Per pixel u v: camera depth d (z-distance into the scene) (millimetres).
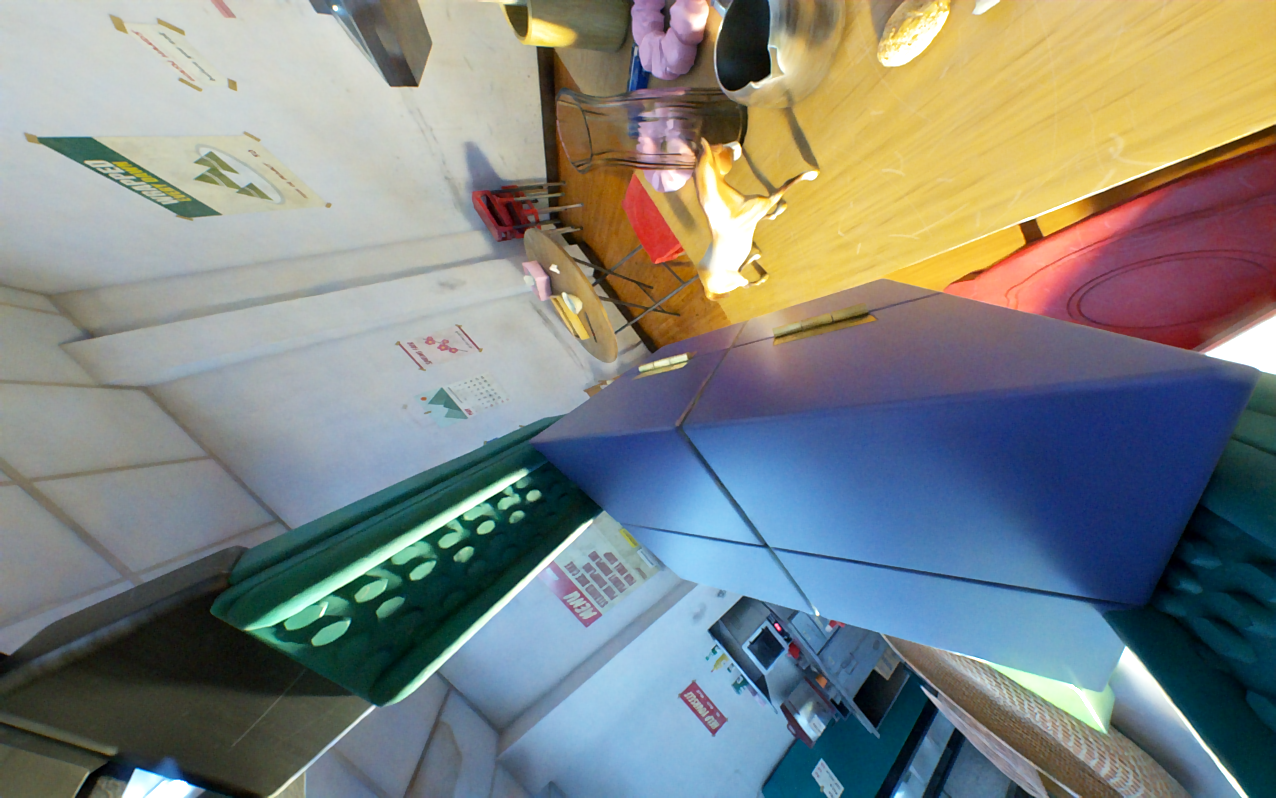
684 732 2166
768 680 2489
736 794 2239
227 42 919
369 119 1258
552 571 1991
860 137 243
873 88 220
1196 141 148
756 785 2308
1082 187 180
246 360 1597
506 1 290
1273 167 239
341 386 1739
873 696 2391
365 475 1718
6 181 1001
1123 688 386
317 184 1417
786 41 195
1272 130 396
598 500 53
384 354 1842
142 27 834
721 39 219
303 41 980
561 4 289
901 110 216
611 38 336
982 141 198
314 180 1395
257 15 895
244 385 1588
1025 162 190
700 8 262
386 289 1778
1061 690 422
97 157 1035
